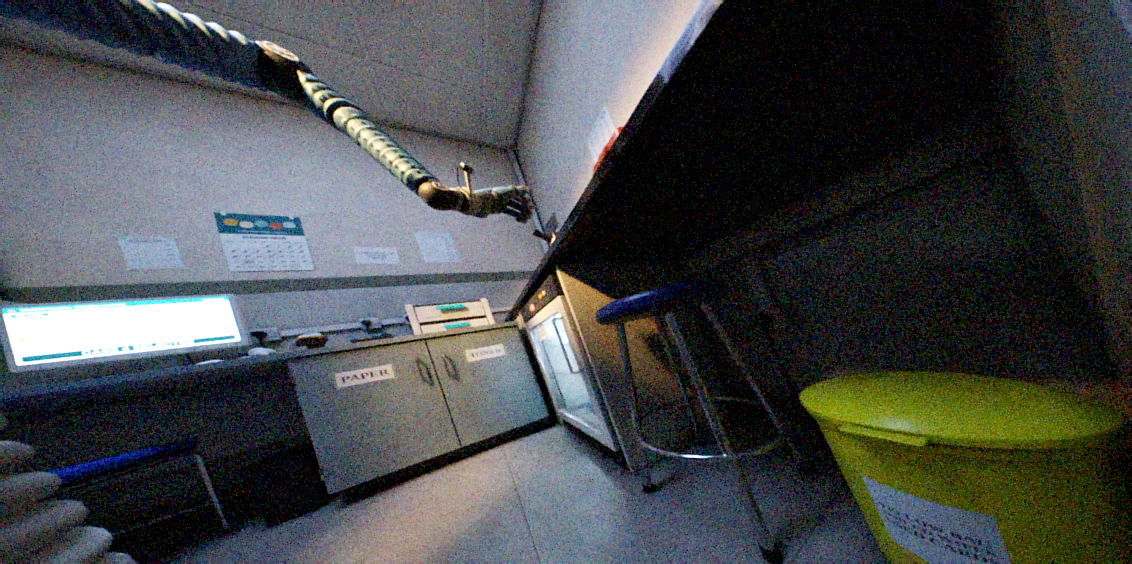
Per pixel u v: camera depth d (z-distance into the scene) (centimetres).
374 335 118.2
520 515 58.5
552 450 91.9
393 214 156.8
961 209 43.4
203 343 98.2
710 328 95.0
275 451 113.1
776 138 34.6
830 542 37.1
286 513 80.1
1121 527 19.8
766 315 72.3
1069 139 18.6
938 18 22.6
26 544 13.3
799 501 45.7
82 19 35.7
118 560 17.6
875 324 56.7
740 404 93.7
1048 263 38.5
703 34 20.0
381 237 151.1
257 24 111.5
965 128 38.4
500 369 111.4
